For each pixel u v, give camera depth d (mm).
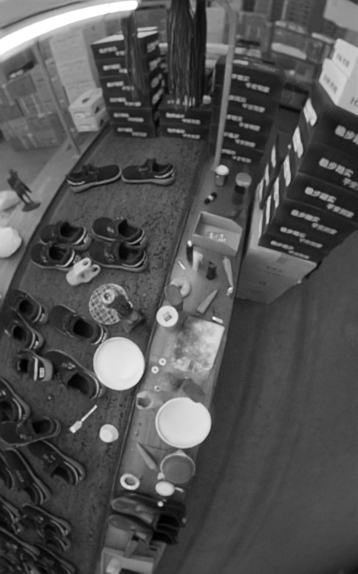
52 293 941
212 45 2317
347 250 1873
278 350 1571
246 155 1163
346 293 1720
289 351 1565
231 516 1084
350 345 1559
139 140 1305
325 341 1582
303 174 557
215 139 1118
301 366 1522
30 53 1302
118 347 857
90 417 760
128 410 778
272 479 1203
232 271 978
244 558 849
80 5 174
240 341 1600
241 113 910
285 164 696
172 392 805
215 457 1298
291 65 3007
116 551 475
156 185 1151
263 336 1610
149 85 934
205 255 1004
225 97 765
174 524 524
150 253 1008
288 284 1245
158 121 1240
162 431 729
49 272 978
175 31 478
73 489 623
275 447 1306
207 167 1201
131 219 1073
